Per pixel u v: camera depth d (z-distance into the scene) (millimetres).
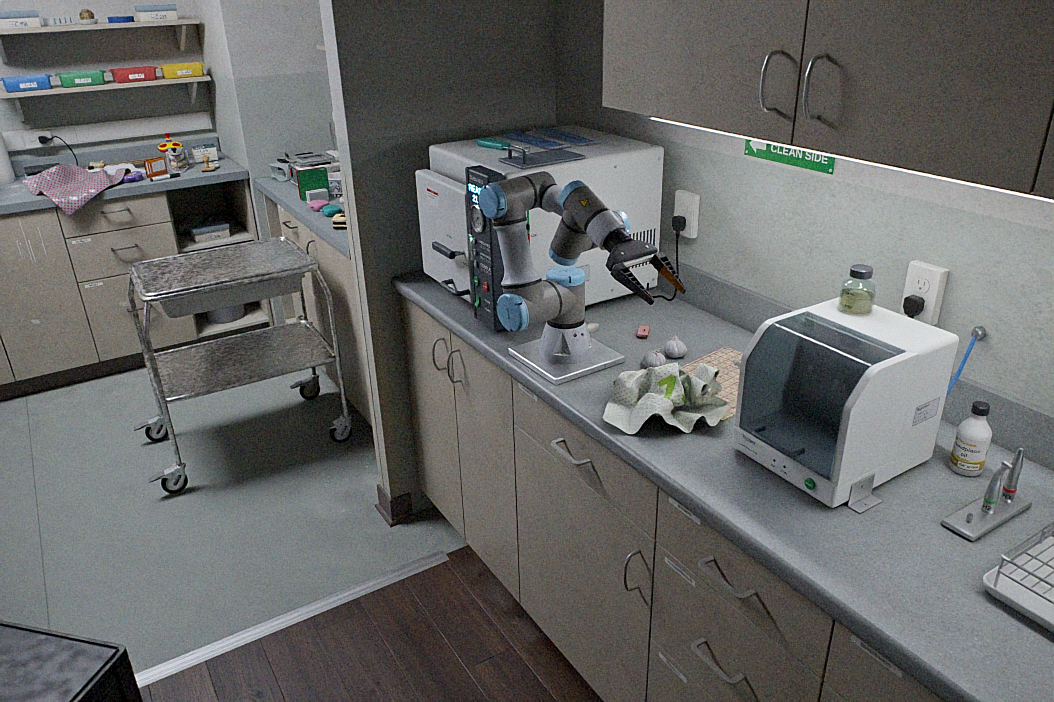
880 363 1287
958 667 1058
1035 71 1024
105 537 2767
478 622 2366
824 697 1276
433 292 2327
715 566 1437
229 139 4021
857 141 1270
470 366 2153
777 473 1443
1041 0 998
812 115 1312
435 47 2266
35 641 1779
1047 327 1417
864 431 1315
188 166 3905
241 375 3025
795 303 1901
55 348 3674
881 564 1240
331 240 2990
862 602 1169
